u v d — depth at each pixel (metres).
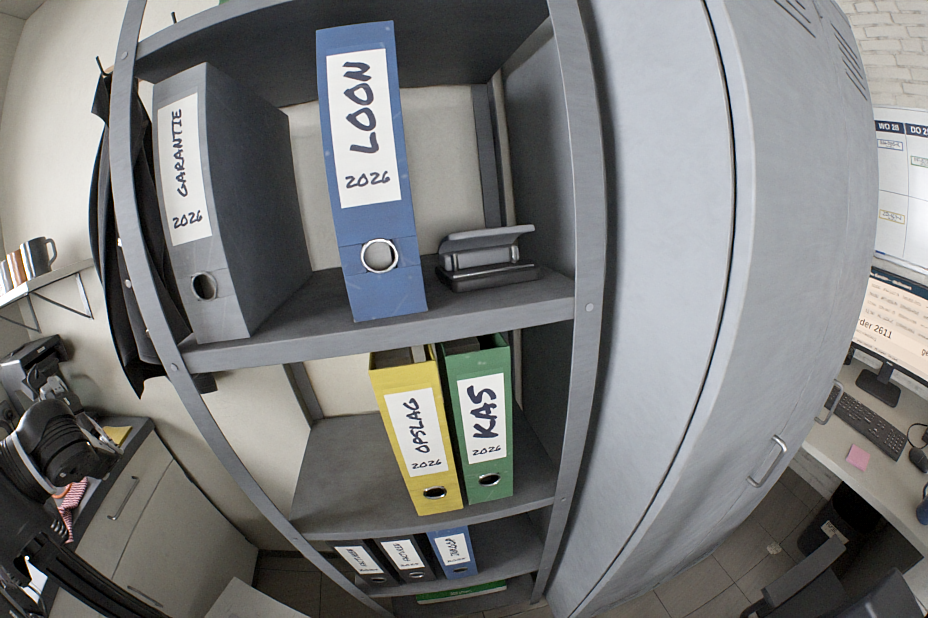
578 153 0.276
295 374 0.662
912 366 0.310
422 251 0.641
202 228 0.252
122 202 0.198
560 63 0.241
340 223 0.282
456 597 0.732
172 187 0.230
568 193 0.419
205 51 0.204
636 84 0.231
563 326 0.513
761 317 0.199
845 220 0.204
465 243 0.415
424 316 0.317
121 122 0.168
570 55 0.239
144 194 0.396
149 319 0.243
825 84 0.138
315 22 0.229
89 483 0.317
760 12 0.106
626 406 0.356
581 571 0.492
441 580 0.575
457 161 0.593
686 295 0.244
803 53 0.123
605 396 0.405
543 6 0.243
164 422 0.644
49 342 0.392
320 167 0.546
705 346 0.227
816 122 0.150
